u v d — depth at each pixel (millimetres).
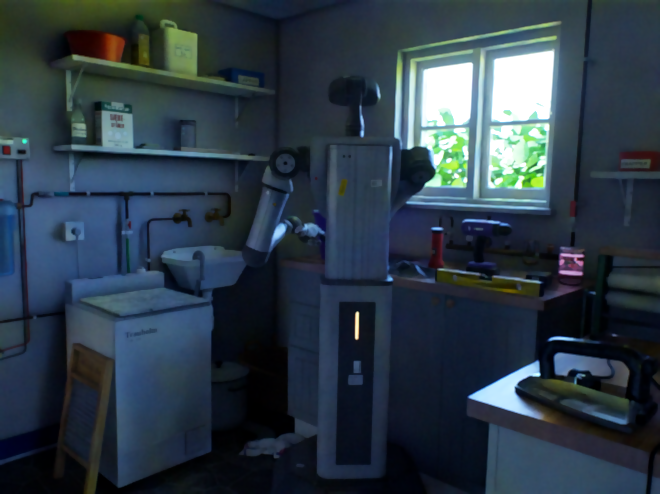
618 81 2118
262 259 2015
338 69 3065
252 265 2026
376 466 1853
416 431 2225
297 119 3310
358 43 2957
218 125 3124
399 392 2268
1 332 2419
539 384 1011
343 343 1795
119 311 2176
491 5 2440
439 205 2633
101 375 2149
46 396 2583
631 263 2133
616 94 2126
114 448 2218
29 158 2394
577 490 906
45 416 2588
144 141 2814
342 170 1748
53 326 2576
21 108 2392
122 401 2196
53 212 2528
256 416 2997
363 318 1789
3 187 2371
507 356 1936
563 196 2288
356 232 1773
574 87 2229
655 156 1937
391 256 2835
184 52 2711
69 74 2519
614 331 2192
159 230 2921
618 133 2131
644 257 1347
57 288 2573
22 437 2509
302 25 3227
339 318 1785
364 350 1802
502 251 2383
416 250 2800
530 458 957
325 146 1852
